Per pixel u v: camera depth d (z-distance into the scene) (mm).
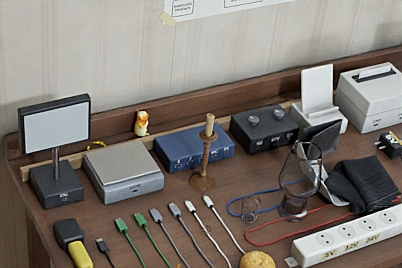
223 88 2040
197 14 1913
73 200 1764
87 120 1694
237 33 2009
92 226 1723
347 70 2209
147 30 1874
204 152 1799
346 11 2139
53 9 1722
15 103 1826
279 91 2134
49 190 1736
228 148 1909
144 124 1937
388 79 2071
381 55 2237
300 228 1776
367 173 1861
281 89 2132
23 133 1638
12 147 1835
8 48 1728
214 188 1849
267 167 1920
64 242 1645
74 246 1640
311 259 1675
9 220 2037
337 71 2192
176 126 2005
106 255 1660
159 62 1950
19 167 1840
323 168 1904
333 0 2091
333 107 2038
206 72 2041
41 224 1713
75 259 1621
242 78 2113
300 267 1689
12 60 1752
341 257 1721
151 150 1928
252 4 1972
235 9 1957
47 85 1837
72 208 1758
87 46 1823
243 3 1957
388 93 2023
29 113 1615
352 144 2016
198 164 1895
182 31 1924
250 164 1923
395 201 1870
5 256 2109
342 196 1825
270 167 1921
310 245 1684
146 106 1956
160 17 1868
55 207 1752
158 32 1893
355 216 1821
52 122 1654
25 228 2080
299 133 2029
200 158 1886
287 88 2141
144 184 1791
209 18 1938
